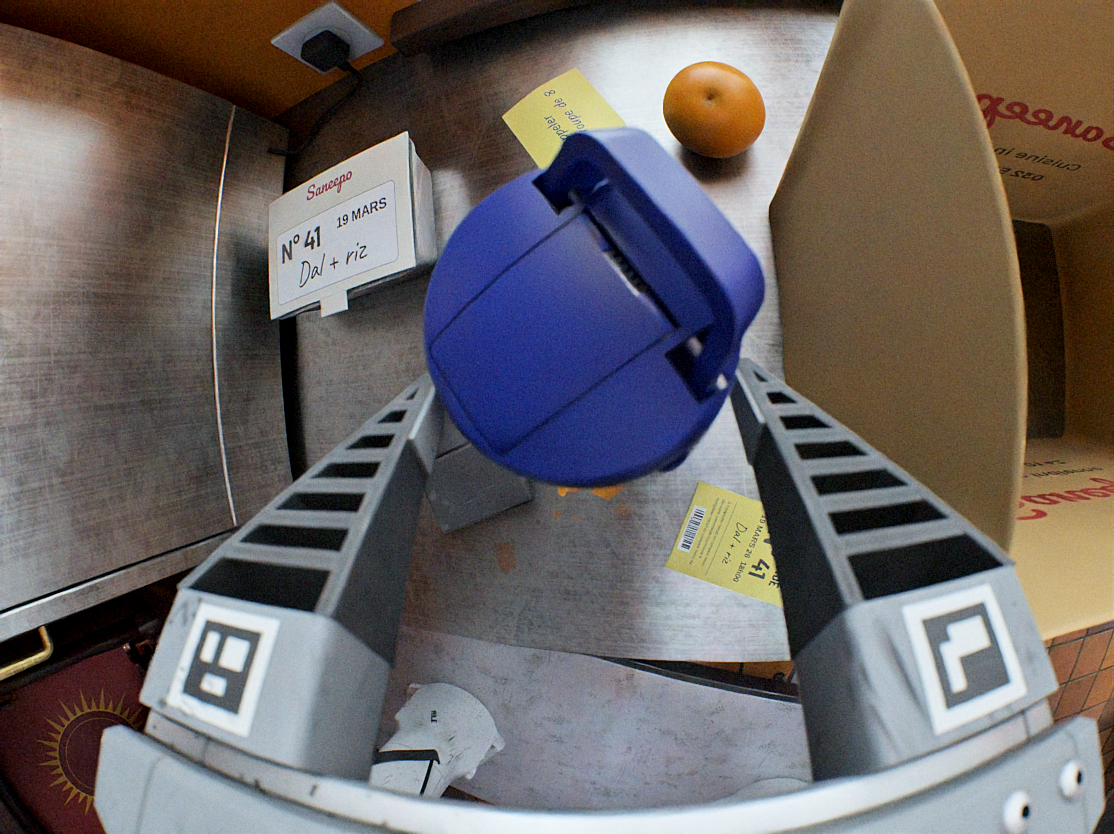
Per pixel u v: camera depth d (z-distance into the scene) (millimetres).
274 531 73
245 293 359
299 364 417
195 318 307
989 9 55
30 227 147
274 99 371
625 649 349
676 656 337
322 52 290
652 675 540
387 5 275
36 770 348
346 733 53
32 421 168
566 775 605
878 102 85
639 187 60
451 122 338
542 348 82
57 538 181
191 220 288
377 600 70
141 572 247
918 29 53
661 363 77
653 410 79
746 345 295
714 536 316
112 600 721
